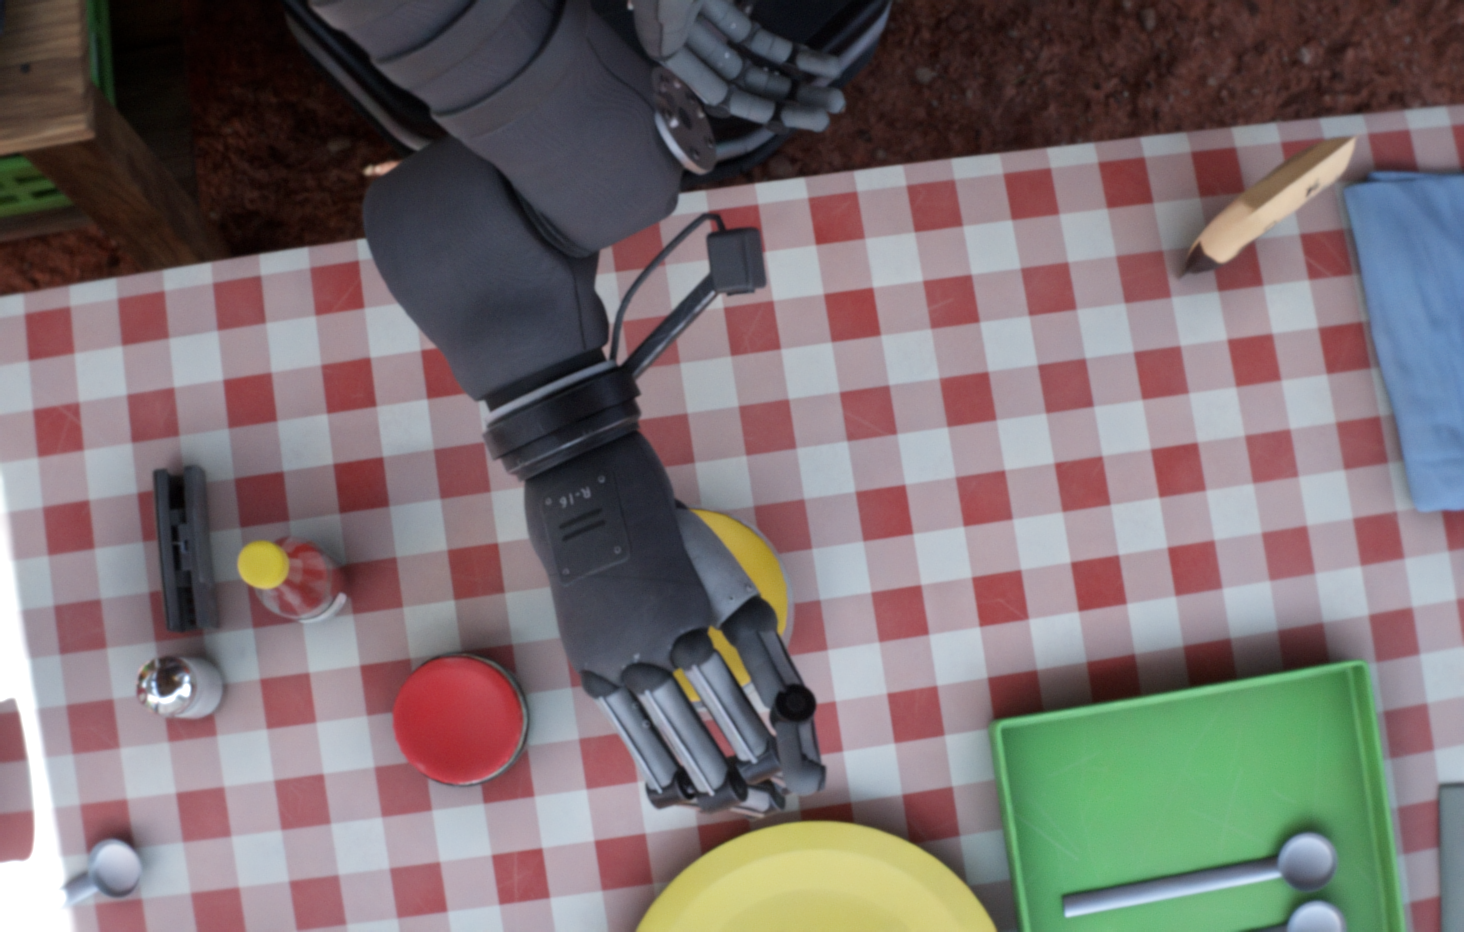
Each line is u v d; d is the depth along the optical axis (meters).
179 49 1.813
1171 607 1.203
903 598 1.197
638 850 1.174
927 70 2.005
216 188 1.961
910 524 1.202
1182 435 1.216
